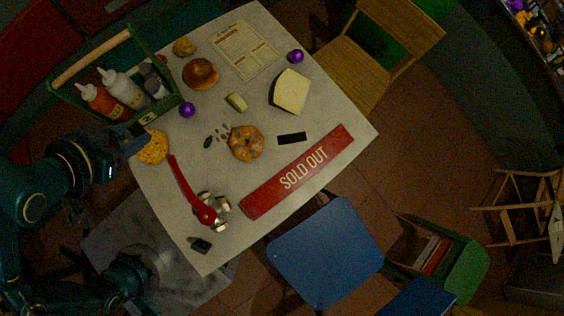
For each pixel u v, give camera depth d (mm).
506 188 1377
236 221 441
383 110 1460
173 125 500
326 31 1647
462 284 524
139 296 285
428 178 1316
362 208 1185
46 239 668
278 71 603
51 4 445
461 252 588
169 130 493
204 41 604
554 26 1330
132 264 316
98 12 660
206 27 624
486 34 1094
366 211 1181
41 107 678
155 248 417
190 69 532
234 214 447
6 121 481
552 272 577
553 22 1351
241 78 577
